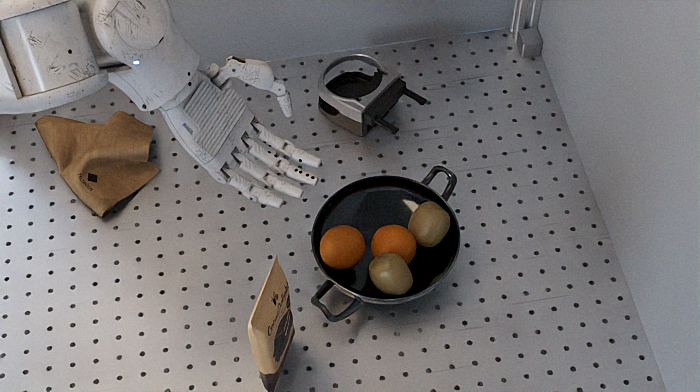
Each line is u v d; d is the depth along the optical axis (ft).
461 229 3.940
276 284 3.188
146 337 3.675
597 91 3.749
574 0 3.860
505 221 3.938
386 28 4.412
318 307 3.559
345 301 3.750
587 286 3.743
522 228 3.903
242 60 3.252
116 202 3.971
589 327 3.643
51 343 3.673
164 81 3.012
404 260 3.674
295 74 4.410
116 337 3.683
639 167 3.429
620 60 3.458
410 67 4.414
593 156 3.912
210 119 3.206
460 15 4.421
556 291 3.735
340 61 4.242
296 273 3.815
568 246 3.848
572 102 4.079
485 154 4.120
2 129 4.278
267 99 4.331
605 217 3.876
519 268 3.798
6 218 4.006
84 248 3.911
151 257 3.877
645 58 3.229
